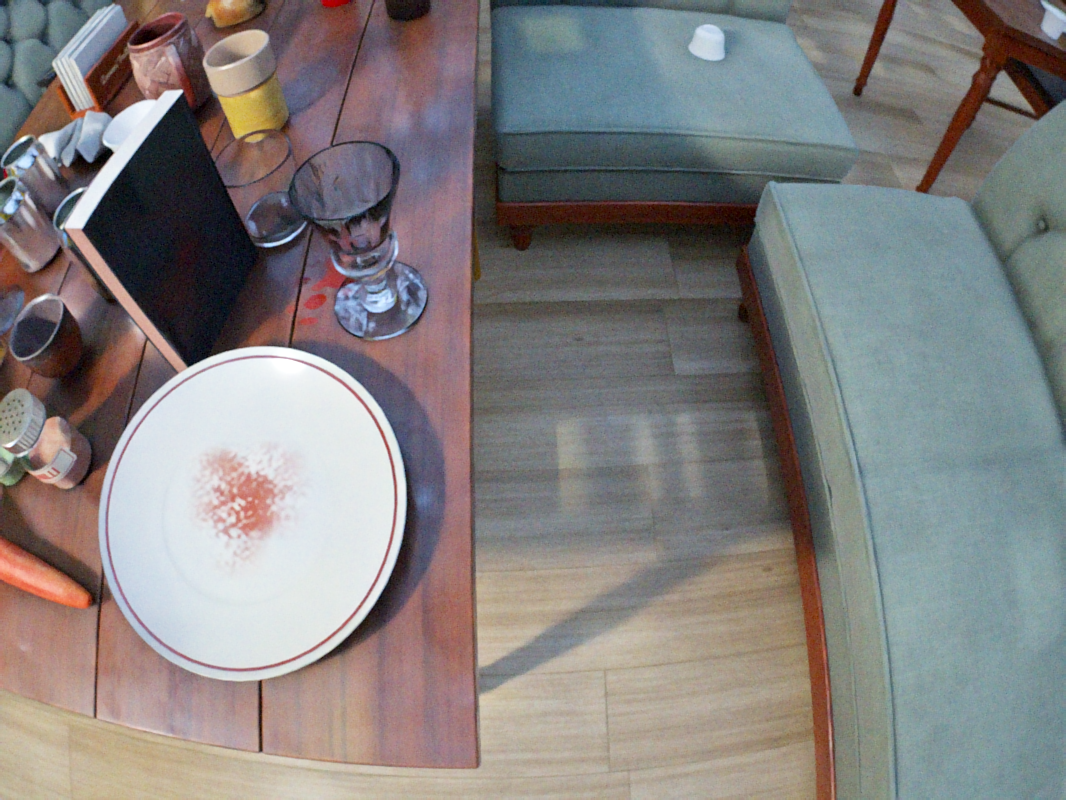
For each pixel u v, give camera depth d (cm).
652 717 105.0
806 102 121.1
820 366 94.2
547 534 121.8
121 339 54.4
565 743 103.1
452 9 79.5
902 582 75.0
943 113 190.1
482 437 131.1
